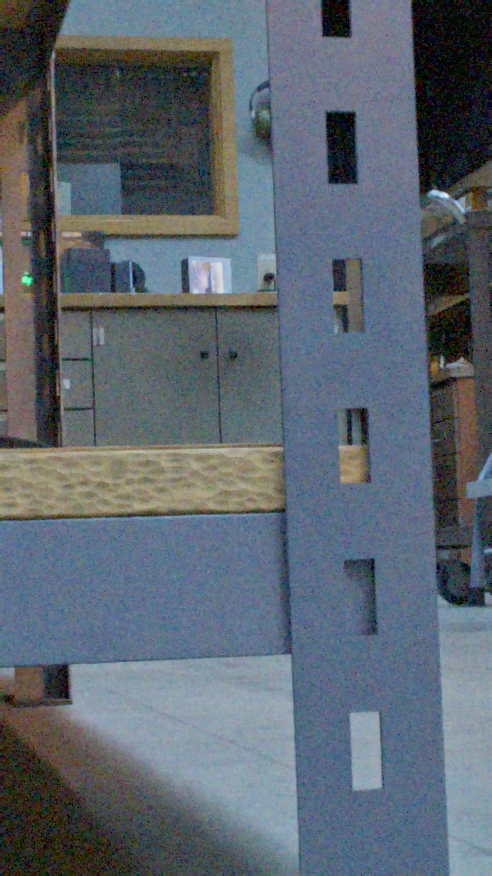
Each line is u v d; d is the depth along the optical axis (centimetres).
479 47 788.0
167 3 581.2
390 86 47.1
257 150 583.1
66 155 774.8
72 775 83.4
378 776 78.4
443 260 424.4
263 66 585.8
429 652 46.1
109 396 520.5
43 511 44.8
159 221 573.5
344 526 45.9
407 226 46.9
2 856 59.5
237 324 529.6
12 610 44.4
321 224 46.4
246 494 45.8
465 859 55.4
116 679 161.8
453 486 698.6
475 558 366.9
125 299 521.9
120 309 523.1
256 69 585.2
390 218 46.8
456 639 222.3
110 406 520.3
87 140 779.3
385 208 46.8
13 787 79.4
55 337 135.5
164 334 525.1
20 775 84.2
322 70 46.8
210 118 587.8
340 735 45.4
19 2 131.6
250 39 585.6
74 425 517.8
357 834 45.3
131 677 164.1
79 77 780.2
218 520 45.6
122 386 521.5
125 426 520.7
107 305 520.8
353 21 47.0
